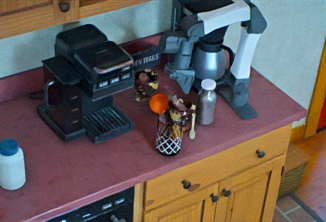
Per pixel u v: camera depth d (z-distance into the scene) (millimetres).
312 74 3698
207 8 2579
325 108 3959
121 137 2475
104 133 2427
